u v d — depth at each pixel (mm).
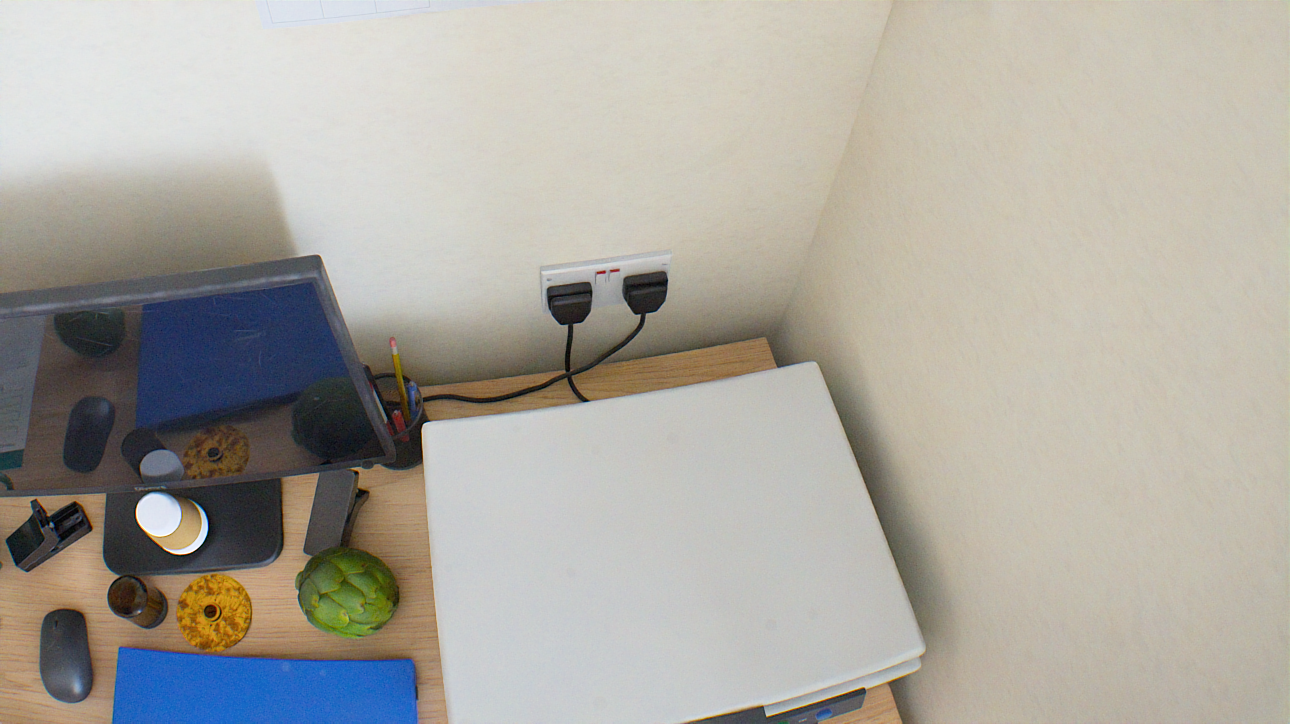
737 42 660
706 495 665
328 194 685
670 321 949
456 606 573
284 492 781
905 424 685
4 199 607
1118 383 411
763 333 1024
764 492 667
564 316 832
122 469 627
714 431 716
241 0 536
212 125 605
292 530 748
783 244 884
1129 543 386
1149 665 347
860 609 578
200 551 702
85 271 692
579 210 767
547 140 693
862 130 746
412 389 764
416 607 699
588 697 520
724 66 676
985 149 549
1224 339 330
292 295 539
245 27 551
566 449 696
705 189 784
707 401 741
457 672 529
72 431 575
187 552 688
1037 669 459
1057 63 462
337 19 557
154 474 644
